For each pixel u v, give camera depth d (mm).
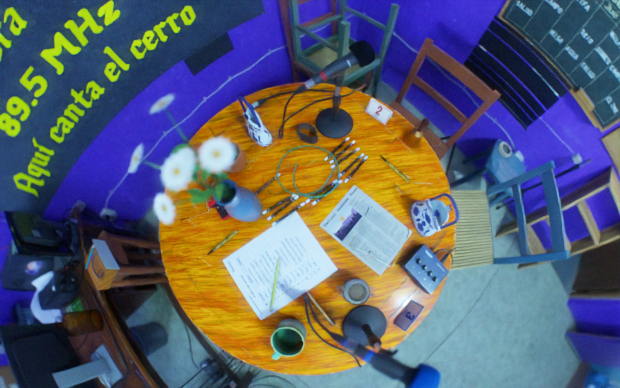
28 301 512
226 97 1236
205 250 607
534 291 1176
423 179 682
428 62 1251
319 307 555
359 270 597
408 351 1114
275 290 576
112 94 625
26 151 348
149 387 425
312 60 1223
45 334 235
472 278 1254
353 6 1256
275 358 450
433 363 1071
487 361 1029
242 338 527
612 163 460
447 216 509
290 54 1209
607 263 801
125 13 426
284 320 520
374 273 593
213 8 694
